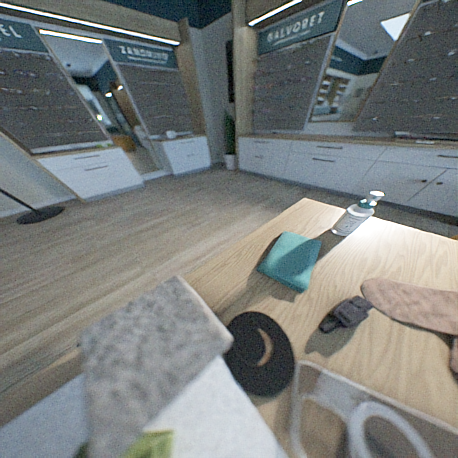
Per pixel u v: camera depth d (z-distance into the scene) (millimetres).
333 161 1537
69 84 1502
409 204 1383
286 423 139
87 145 1873
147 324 134
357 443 124
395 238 327
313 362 172
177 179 2551
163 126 2252
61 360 184
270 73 1579
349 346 182
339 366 168
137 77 1780
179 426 139
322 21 1242
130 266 1073
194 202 1834
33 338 736
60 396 158
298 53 1449
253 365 170
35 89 1319
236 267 284
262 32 1527
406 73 1136
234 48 1501
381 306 215
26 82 1349
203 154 2642
